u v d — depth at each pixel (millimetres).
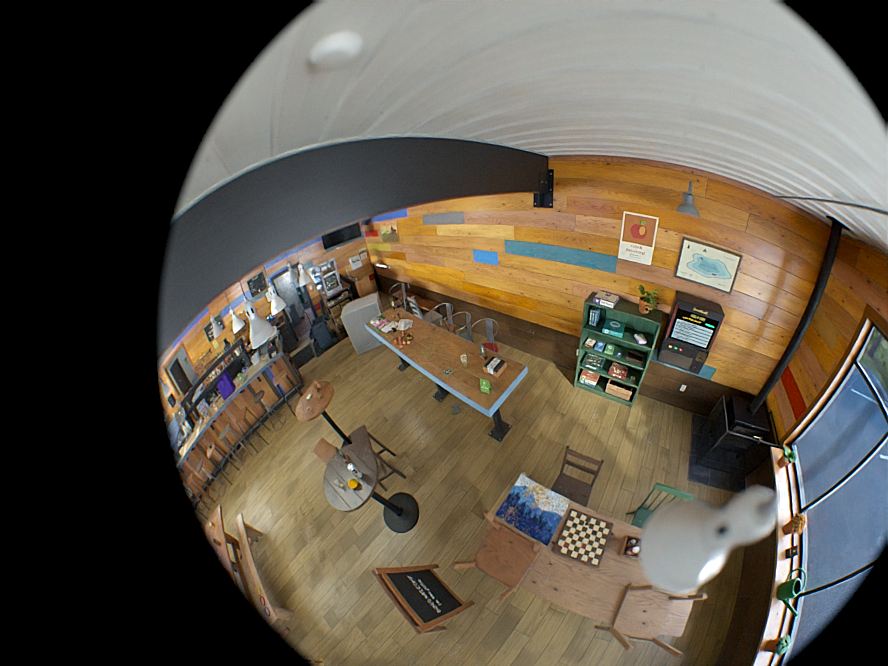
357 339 3874
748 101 307
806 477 142
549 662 686
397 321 3194
